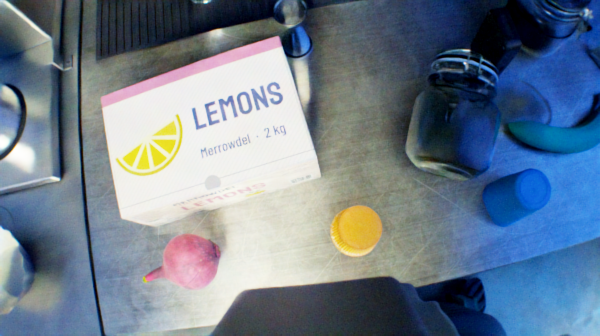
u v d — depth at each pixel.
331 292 0.080
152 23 0.697
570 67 0.646
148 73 0.683
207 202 0.577
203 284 0.565
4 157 0.634
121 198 0.530
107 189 0.648
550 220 0.600
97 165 0.657
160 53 0.689
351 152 0.638
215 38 0.688
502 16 0.540
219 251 0.585
